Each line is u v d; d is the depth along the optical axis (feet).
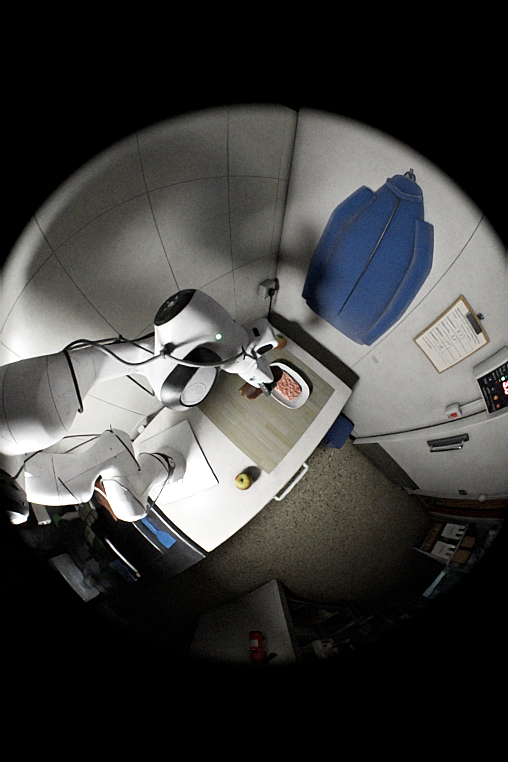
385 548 3.036
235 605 1.972
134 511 0.739
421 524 3.156
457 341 0.905
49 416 0.202
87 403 1.188
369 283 1.349
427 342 1.350
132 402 1.941
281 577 2.928
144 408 2.273
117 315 1.042
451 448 1.276
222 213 1.004
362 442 4.281
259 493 1.895
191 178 0.465
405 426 2.675
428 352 1.412
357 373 2.991
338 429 4.185
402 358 1.907
